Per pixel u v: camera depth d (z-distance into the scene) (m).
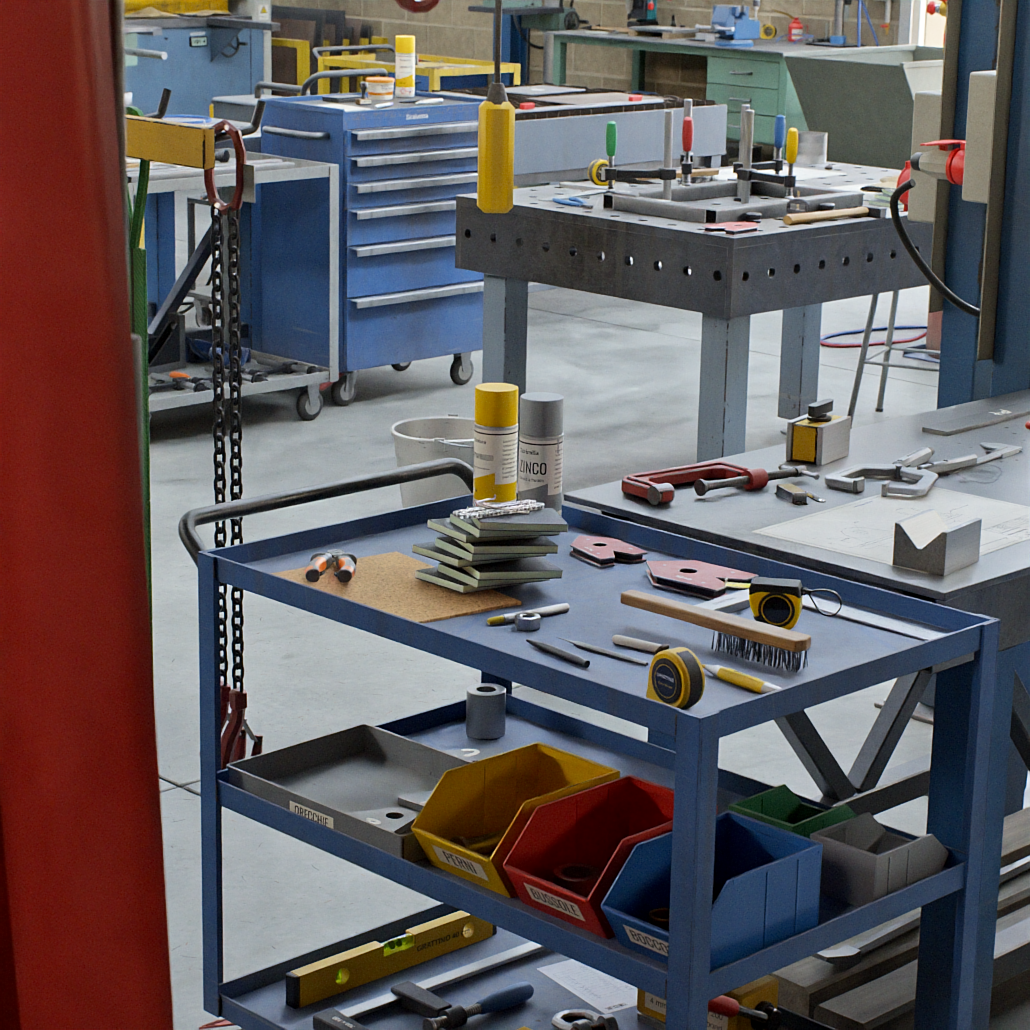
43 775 1.722
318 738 3.644
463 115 8.280
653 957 3.033
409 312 8.258
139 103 13.964
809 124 11.719
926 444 4.137
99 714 1.709
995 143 4.542
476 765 3.327
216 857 3.537
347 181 7.959
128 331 1.661
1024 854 4.385
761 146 13.011
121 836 1.730
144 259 3.873
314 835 3.372
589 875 3.196
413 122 8.131
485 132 4.858
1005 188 4.582
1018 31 4.508
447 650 3.116
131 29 11.233
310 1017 3.593
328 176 7.812
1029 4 4.482
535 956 3.808
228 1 14.673
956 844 3.547
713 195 6.898
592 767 3.333
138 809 1.728
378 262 8.120
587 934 3.102
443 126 8.157
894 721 4.329
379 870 3.284
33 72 1.717
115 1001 1.756
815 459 3.977
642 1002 3.591
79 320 1.648
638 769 3.671
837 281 6.497
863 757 4.324
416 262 8.237
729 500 3.747
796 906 3.060
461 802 3.322
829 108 11.551
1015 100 4.536
